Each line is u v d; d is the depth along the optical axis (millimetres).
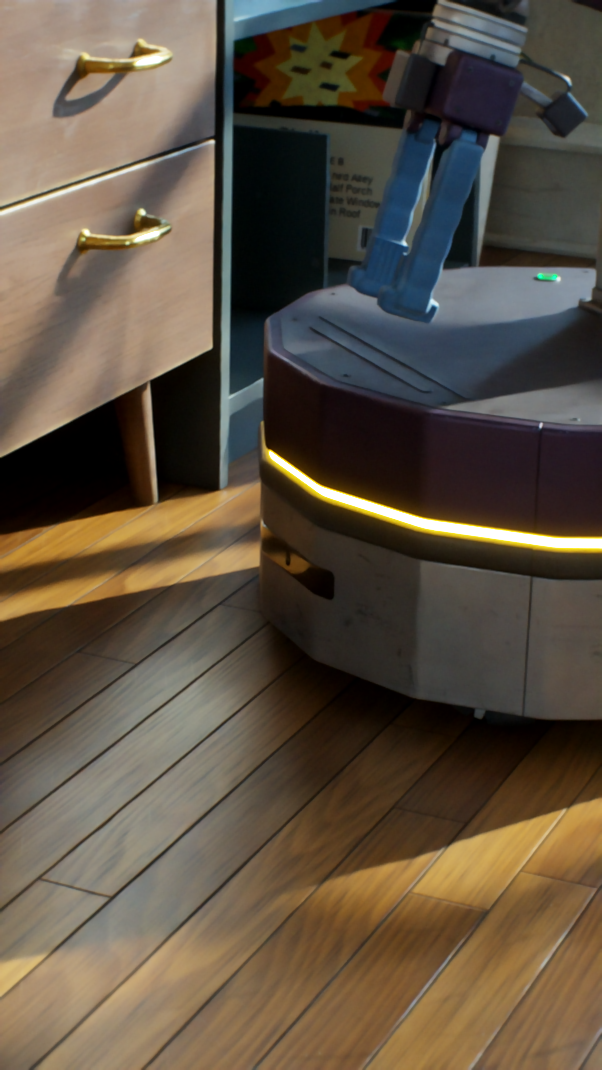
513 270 2061
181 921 1444
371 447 1675
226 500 2231
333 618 1743
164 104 2018
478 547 1643
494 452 1619
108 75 1915
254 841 1551
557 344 1816
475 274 2042
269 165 2529
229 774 1650
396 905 1469
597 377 1726
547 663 1655
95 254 1946
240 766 1663
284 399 1763
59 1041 1305
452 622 1672
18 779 1634
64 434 2315
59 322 1908
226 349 2219
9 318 1831
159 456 2275
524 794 1627
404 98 1464
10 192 1801
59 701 1766
